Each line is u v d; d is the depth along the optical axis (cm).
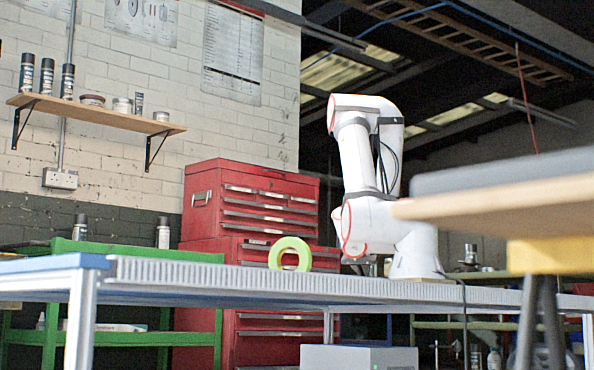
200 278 140.2
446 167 1205.4
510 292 210.0
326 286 161.7
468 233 1155.7
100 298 265.4
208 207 350.4
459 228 84.6
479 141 1166.1
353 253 231.6
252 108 416.3
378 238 198.5
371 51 863.3
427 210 75.3
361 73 916.2
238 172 357.5
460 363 1109.3
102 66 356.8
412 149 1210.2
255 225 360.0
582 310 244.6
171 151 376.5
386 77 928.0
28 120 328.6
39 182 328.1
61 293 255.1
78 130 344.0
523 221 78.0
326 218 1358.3
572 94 1023.0
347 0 650.6
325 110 980.5
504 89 986.3
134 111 365.3
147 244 360.0
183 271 137.8
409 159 1261.3
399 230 197.8
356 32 801.8
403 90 971.4
